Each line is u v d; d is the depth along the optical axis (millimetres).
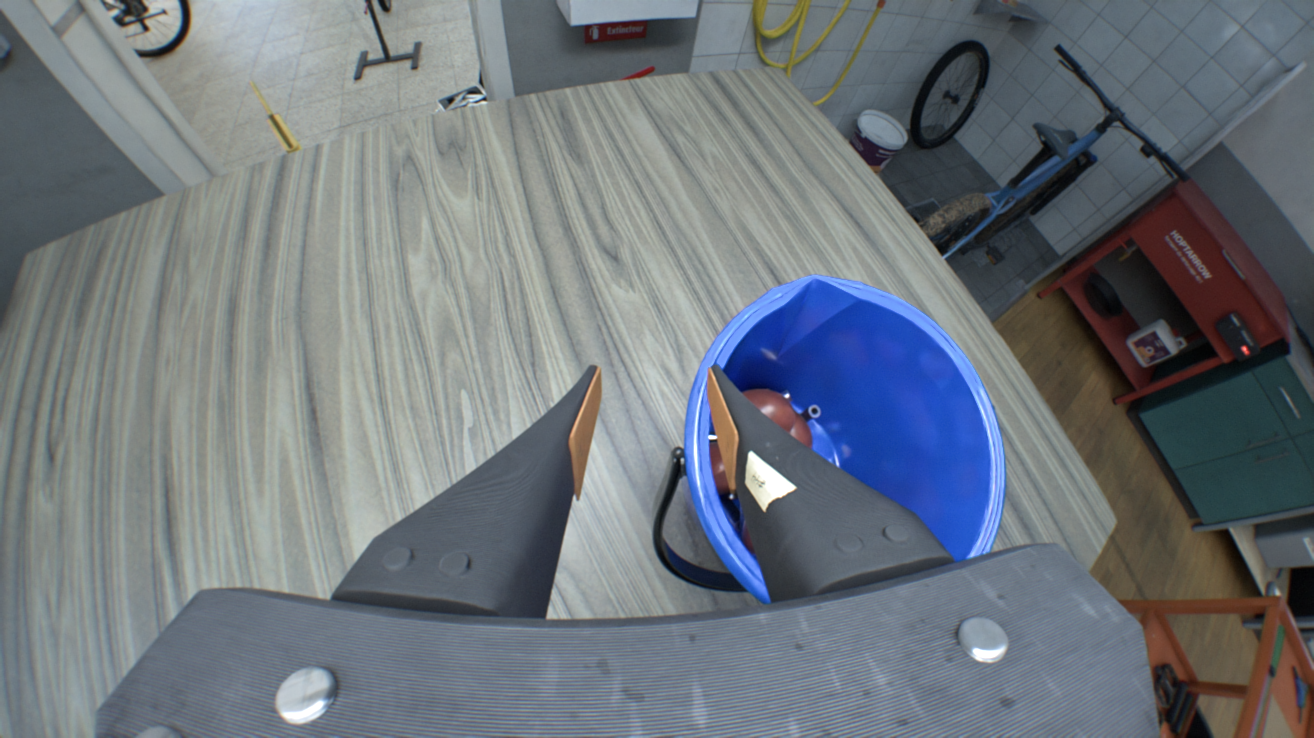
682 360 563
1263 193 1326
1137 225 1538
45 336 258
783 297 335
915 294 740
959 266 2037
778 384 523
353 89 1646
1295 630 464
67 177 421
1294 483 1076
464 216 586
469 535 53
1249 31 1155
